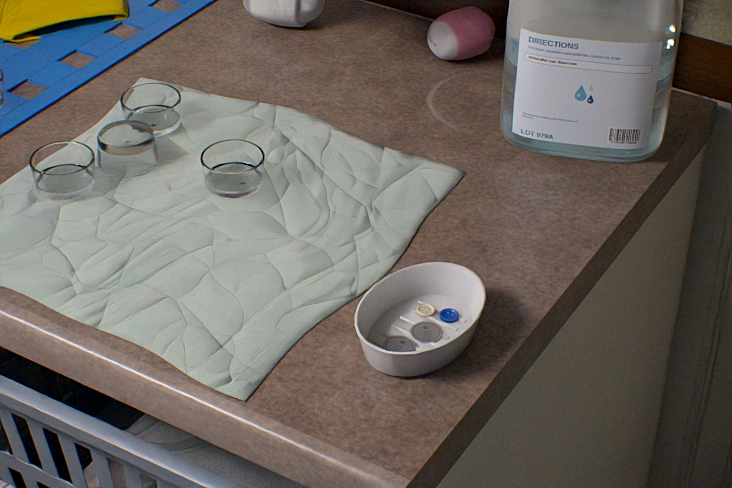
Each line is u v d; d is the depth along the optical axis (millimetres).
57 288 1098
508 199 1208
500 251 1146
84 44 1419
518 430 1127
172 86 1356
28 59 1392
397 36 1448
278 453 976
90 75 1368
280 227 1169
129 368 1026
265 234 1161
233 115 1313
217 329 1060
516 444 1135
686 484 1629
